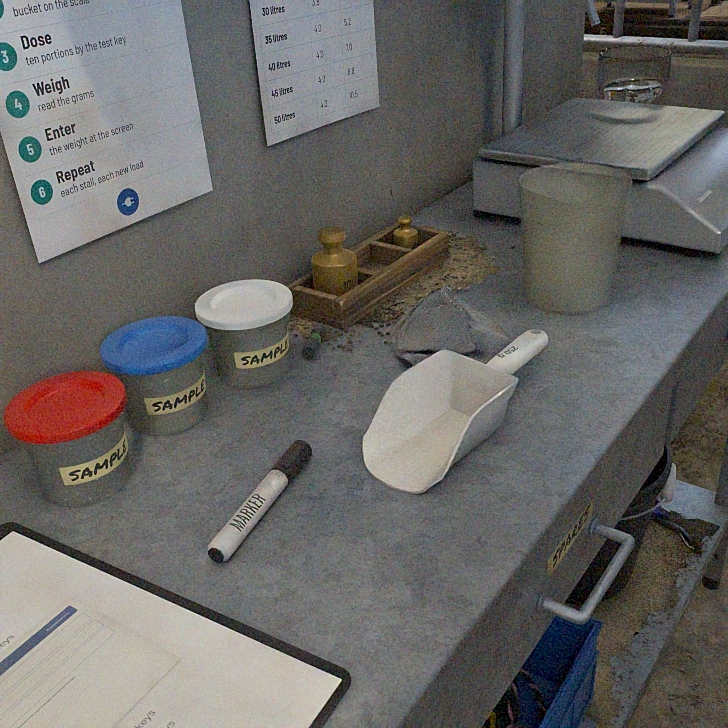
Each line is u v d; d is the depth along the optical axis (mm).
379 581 574
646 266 986
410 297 951
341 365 831
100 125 731
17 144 672
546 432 712
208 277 892
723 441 2116
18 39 651
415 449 699
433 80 1147
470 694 621
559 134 1114
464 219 1155
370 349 855
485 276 988
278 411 766
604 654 1306
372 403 768
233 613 557
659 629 1343
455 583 568
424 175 1191
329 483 670
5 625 555
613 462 713
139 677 510
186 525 637
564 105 1245
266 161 919
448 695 532
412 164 1158
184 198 829
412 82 1107
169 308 858
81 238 743
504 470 671
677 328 853
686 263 986
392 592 565
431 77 1141
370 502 647
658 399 787
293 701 489
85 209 739
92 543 626
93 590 578
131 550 617
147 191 790
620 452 724
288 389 798
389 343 864
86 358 788
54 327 750
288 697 492
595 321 877
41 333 741
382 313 921
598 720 1207
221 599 569
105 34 712
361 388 792
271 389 800
